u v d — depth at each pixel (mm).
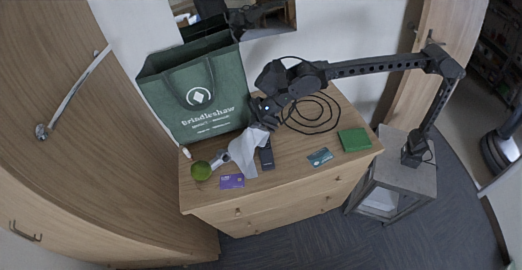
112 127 492
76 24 312
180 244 698
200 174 584
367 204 1045
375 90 1102
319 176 659
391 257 944
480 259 649
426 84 916
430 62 330
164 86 496
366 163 705
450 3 455
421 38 623
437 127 1474
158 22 525
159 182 717
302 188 704
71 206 262
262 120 507
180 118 605
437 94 451
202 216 683
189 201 593
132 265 865
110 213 385
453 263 751
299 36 721
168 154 884
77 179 304
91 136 386
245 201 659
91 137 386
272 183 598
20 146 152
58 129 268
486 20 1252
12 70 118
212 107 609
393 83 1087
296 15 642
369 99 1159
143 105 736
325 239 1115
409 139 658
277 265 1059
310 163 621
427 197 636
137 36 533
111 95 509
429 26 566
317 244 1104
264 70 460
